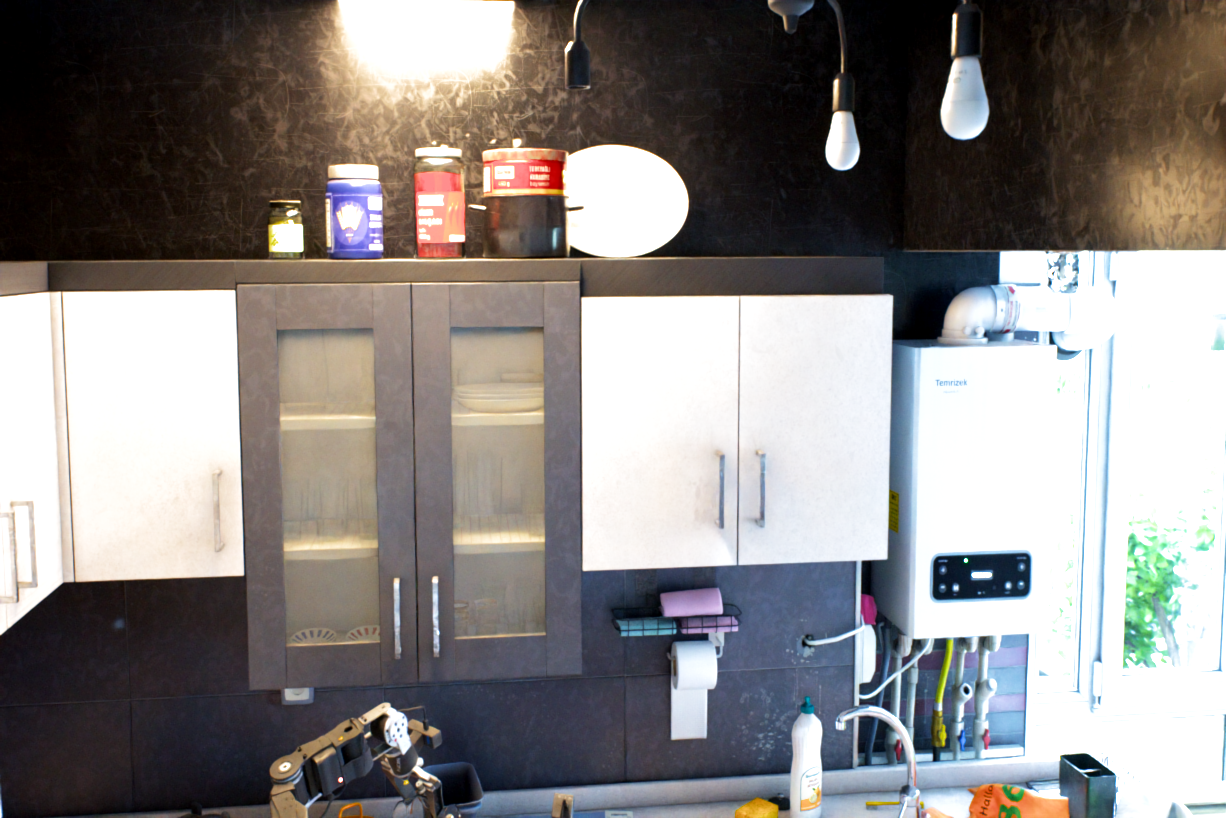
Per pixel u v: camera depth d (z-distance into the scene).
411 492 2.459
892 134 2.850
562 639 2.528
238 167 2.670
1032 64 2.223
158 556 2.408
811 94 2.815
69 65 2.606
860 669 3.007
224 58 2.644
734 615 2.813
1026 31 2.245
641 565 2.534
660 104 2.773
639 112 2.769
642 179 2.773
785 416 2.542
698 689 2.907
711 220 2.814
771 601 2.916
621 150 2.760
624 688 2.892
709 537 2.547
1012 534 2.956
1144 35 1.861
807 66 2.807
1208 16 1.702
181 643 2.749
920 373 2.887
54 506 2.342
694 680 2.801
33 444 2.232
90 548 2.390
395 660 2.488
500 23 2.711
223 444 2.402
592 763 2.899
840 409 2.556
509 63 2.722
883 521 2.592
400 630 2.483
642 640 2.885
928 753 3.281
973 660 3.299
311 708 2.801
